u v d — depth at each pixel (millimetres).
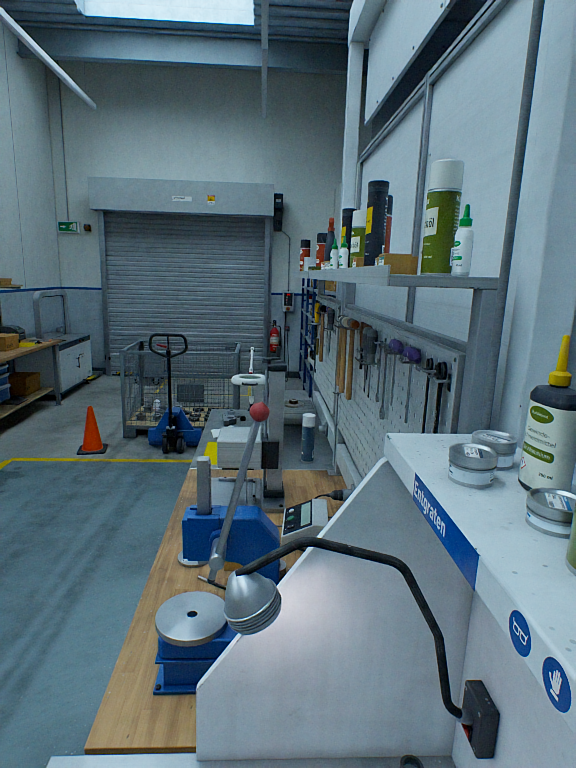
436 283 818
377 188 1254
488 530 511
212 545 1031
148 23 6518
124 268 8149
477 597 867
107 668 2257
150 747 985
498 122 1111
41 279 7486
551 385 582
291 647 891
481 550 472
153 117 7703
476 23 1196
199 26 6557
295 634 885
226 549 1059
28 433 5413
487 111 1167
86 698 2096
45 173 7555
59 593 2767
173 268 8189
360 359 1579
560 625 372
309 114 7797
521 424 828
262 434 2079
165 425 5008
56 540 3304
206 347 8473
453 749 959
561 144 730
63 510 3716
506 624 413
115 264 8128
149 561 3098
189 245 8127
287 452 2642
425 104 1566
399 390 1283
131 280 8205
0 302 6263
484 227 1171
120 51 6728
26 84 6903
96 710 2041
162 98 7648
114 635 2462
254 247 8184
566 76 713
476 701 800
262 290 8323
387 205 1279
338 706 925
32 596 2735
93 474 4384
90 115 7655
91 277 8202
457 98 1350
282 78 7664
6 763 1812
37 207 7309
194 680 1119
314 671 905
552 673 347
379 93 2244
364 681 915
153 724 1034
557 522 497
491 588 441
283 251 8252
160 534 3420
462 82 1318
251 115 7762
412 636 898
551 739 644
